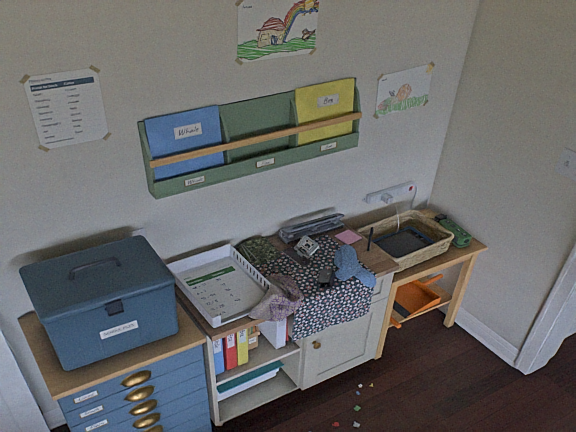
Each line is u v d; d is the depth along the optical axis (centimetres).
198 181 197.5
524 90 219.3
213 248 230.5
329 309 220.7
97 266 180.2
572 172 214.6
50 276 175.9
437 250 249.2
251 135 203.9
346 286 217.3
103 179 185.3
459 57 235.1
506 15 213.9
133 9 157.4
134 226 203.4
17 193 173.2
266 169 210.3
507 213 248.6
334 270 224.3
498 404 259.8
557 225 229.4
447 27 221.4
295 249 231.7
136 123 179.1
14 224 179.1
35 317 200.0
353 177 247.5
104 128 174.4
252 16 176.6
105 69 163.6
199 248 226.5
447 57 231.5
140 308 178.6
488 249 265.9
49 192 178.4
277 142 212.1
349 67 208.8
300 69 198.3
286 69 195.3
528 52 212.0
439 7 213.1
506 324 274.3
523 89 219.5
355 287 220.2
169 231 213.2
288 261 228.1
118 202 193.7
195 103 185.4
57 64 156.1
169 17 163.8
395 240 258.0
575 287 233.2
